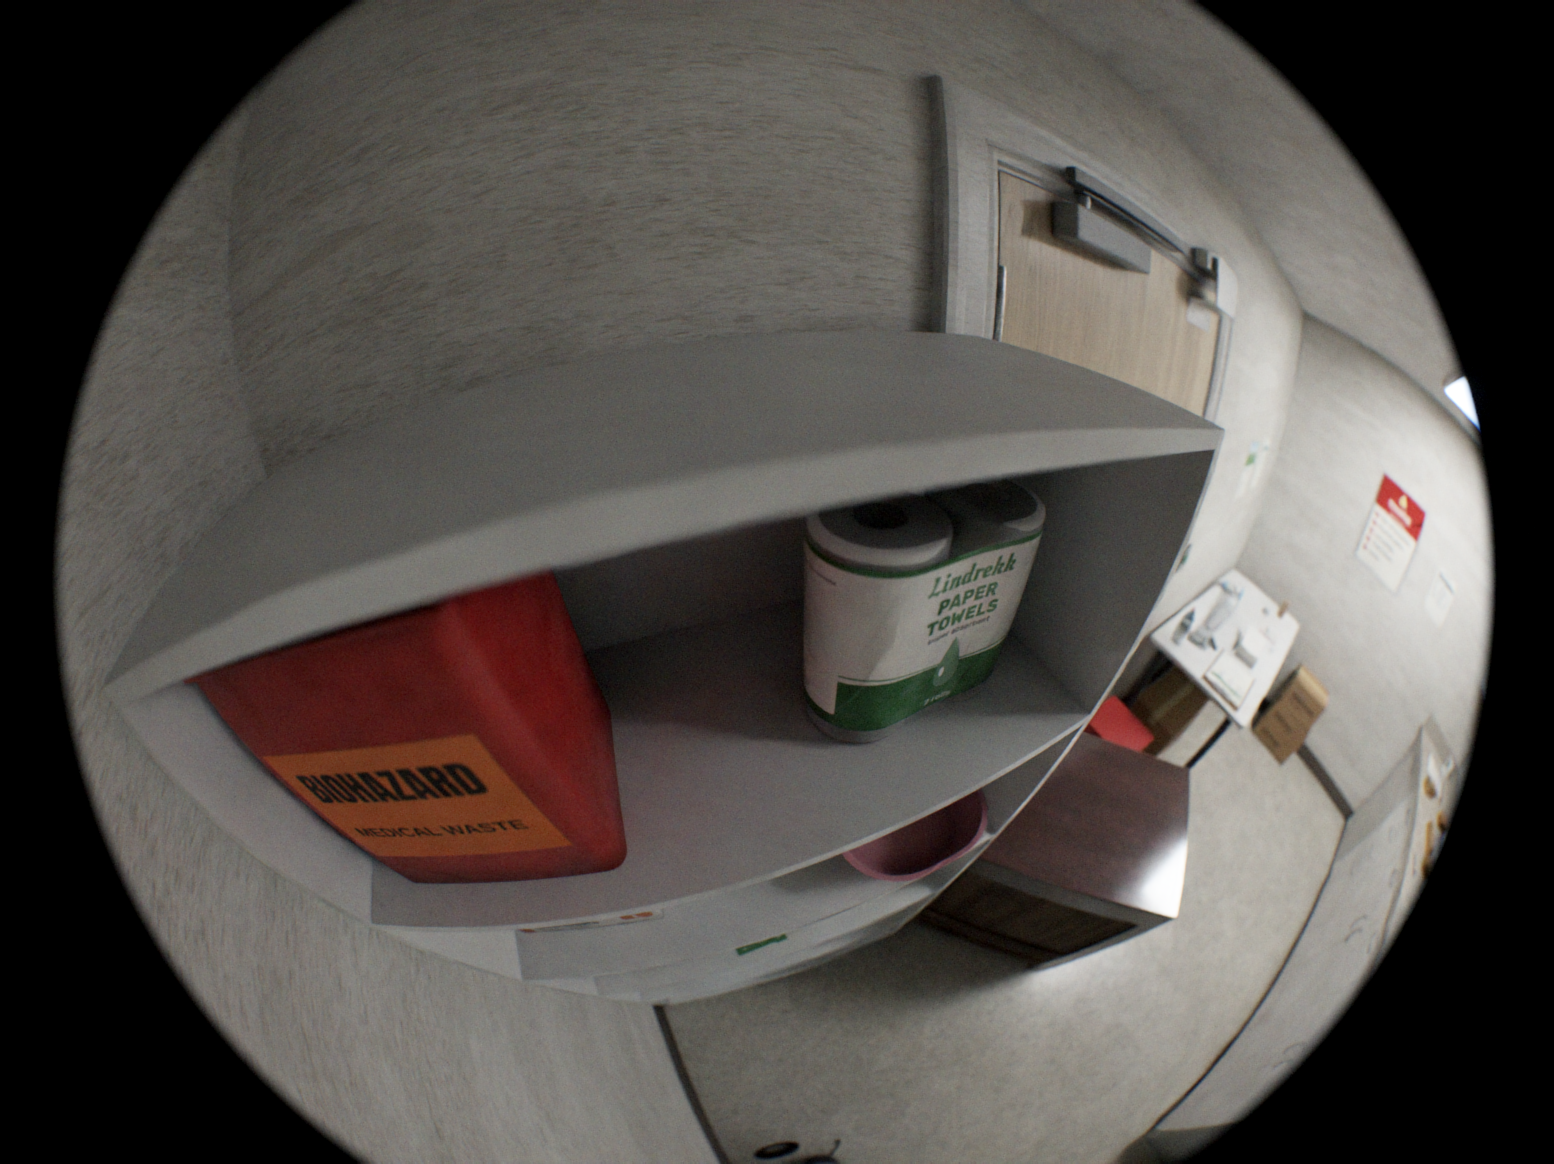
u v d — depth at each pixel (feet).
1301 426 3.894
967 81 0.915
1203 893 3.389
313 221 0.544
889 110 0.994
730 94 0.859
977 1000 3.334
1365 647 2.883
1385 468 2.033
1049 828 2.806
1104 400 0.753
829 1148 1.878
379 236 0.732
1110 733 4.671
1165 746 5.033
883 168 1.151
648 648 1.810
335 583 0.309
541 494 0.397
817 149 1.061
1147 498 1.039
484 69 0.501
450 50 0.367
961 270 1.409
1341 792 2.887
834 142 1.054
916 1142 1.787
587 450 0.489
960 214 1.259
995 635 1.321
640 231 1.091
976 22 0.669
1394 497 1.920
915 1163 1.493
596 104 0.760
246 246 0.394
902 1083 2.573
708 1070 2.854
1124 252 1.421
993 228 1.353
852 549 1.008
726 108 0.893
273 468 0.922
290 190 0.391
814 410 0.568
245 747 0.539
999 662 1.664
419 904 0.851
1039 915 2.796
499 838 0.826
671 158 0.966
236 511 0.623
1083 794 2.980
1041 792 3.082
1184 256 1.647
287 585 0.295
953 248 1.341
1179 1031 1.750
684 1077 2.689
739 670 1.705
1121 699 6.344
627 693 1.618
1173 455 0.911
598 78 0.693
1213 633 4.548
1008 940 3.273
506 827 0.805
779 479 0.434
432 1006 0.837
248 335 0.610
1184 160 1.176
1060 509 1.400
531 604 0.904
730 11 0.605
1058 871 2.493
